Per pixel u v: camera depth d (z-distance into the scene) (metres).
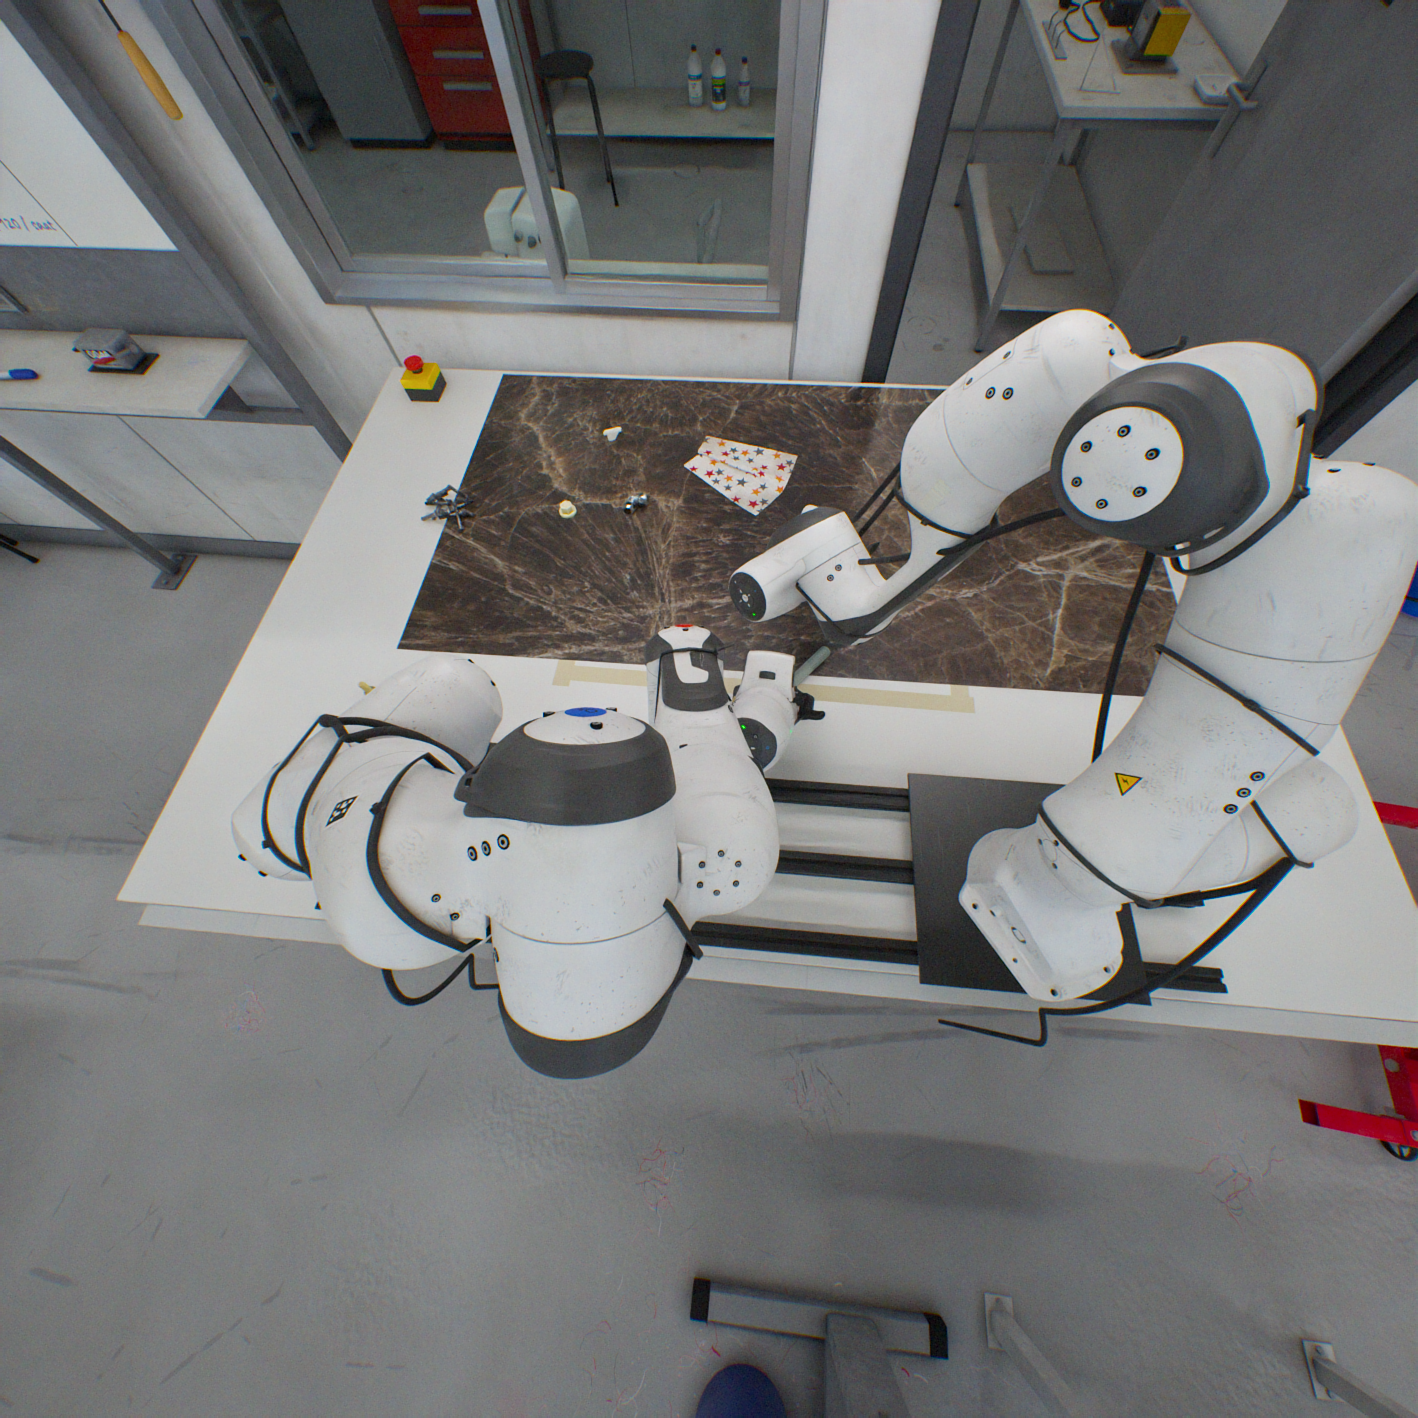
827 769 0.924
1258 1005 0.765
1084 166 3.105
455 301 1.298
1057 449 0.383
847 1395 1.024
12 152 1.031
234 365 1.288
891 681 0.991
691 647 0.621
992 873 0.741
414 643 1.046
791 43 0.913
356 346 1.434
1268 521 0.345
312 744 0.505
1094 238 2.811
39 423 1.778
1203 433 0.322
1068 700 0.967
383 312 1.348
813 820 0.888
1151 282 2.011
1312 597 0.347
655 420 1.294
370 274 1.329
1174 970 0.527
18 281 1.249
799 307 1.243
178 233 1.121
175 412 1.225
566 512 1.163
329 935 0.834
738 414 1.296
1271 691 0.380
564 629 1.052
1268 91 1.568
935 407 0.502
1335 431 1.358
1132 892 0.465
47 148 1.020
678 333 1.321
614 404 1.321
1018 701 0.968
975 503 0.518
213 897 0.858
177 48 0.965
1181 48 2.143
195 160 1.114
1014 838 0.733
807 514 0.709
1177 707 0.429
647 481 1.211
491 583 1.102
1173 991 0.774
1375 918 0.808
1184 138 2.305
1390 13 1.253
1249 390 0.334
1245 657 0.381
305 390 1.436
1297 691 0.374
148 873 0.876
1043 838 0.507
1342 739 0.925
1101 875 0.460
